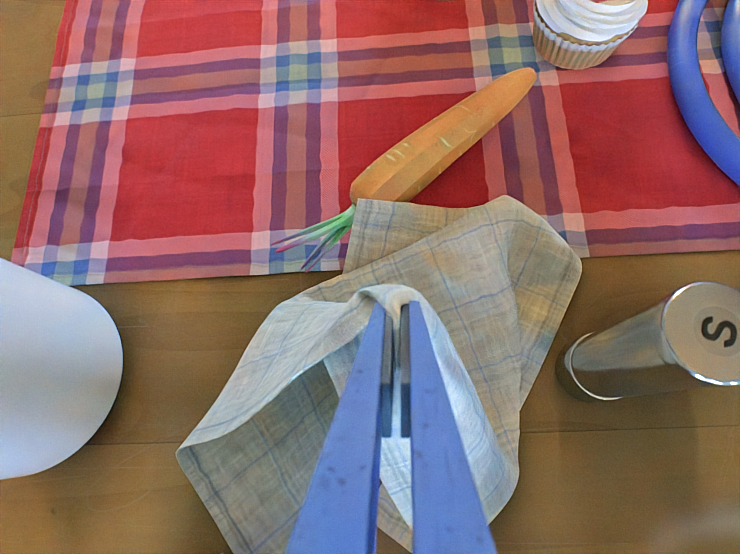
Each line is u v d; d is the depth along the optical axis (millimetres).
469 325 245
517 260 262
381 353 90
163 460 249
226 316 271
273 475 239
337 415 73
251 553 230
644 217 269
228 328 269
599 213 272
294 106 311
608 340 184
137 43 342
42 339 197
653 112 289
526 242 257
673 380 150
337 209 286
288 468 235
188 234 288
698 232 263
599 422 238
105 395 239
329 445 67
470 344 246
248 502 237
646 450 232
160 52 337
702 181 273
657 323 145
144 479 247
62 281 286
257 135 308
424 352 90
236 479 242
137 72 333
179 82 327
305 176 294
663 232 265
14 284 195
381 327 99
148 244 289
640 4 267
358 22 331
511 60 309
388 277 254
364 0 335
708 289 144
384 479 167
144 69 333
